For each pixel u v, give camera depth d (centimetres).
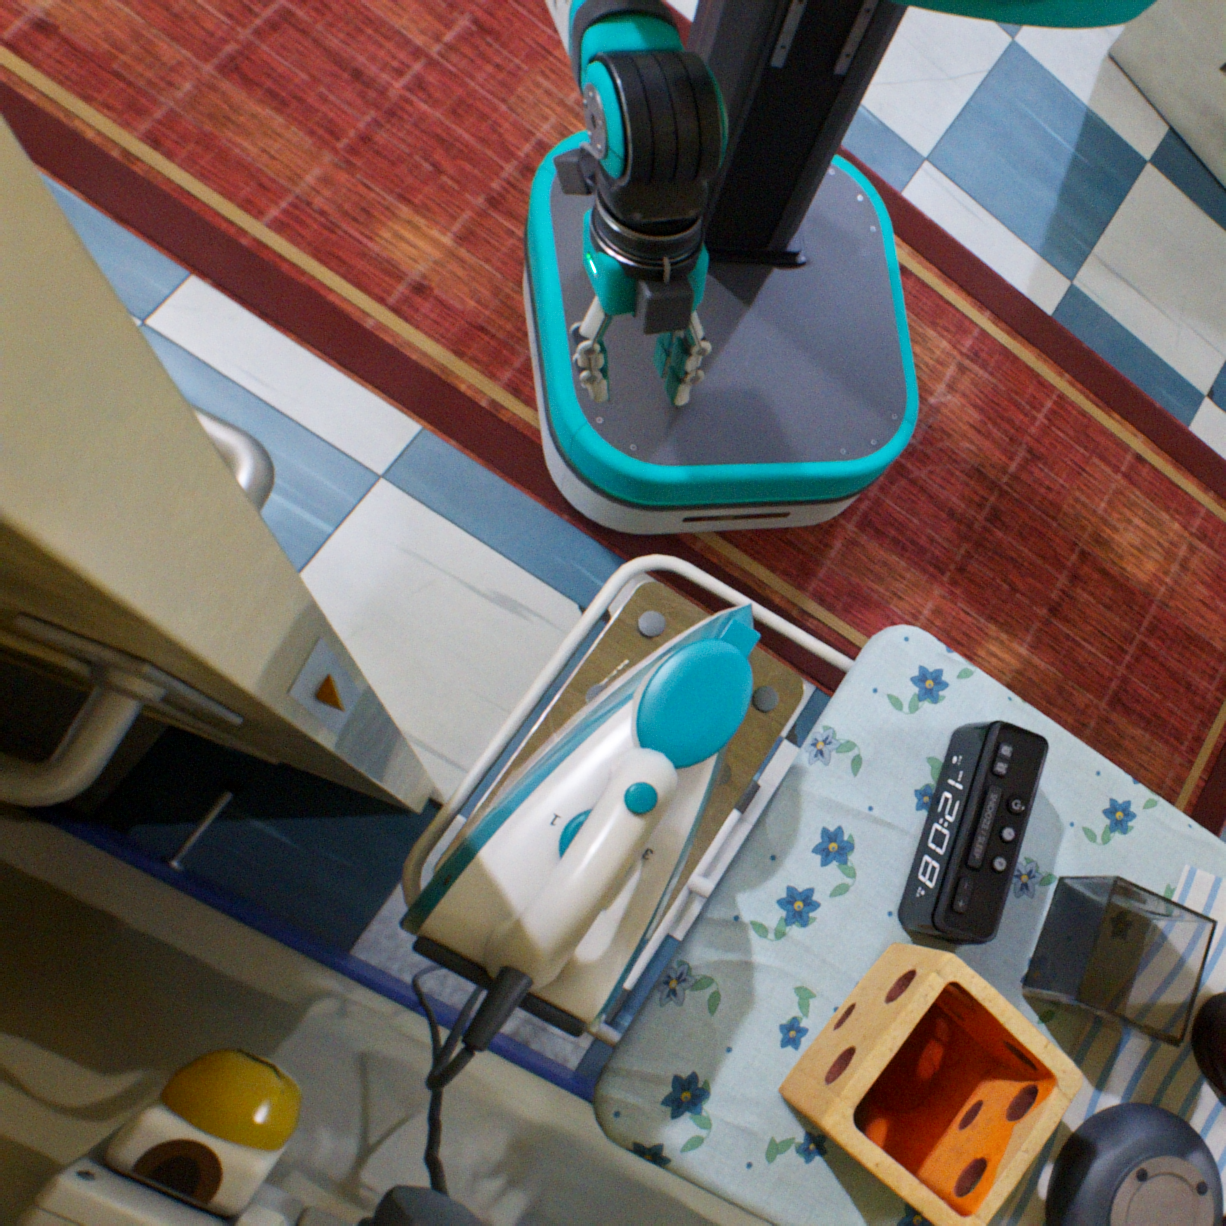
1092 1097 73.5
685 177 66.4
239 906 122.1
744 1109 64.8
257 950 110.9
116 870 111.0
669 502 137.7
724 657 59.1
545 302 127.7
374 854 136.2
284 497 137.6
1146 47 191.7
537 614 147.4
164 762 129.1
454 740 141.5
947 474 173.9
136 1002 71.6
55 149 132.5
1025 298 183.9
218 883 129.6
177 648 30.1
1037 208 187.7
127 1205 36.8
